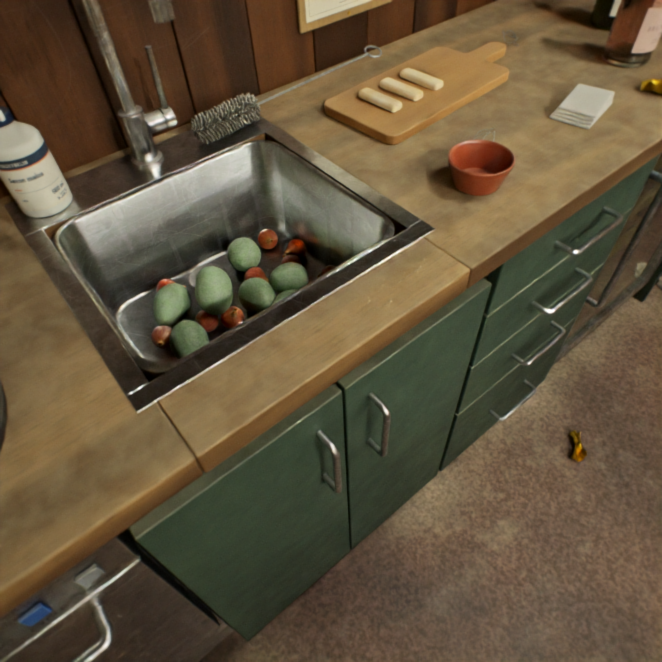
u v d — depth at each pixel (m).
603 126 0.844
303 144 0.847
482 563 1.271
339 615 1.211
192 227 0.884
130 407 0.531
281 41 0.944
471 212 0.714
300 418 0.631
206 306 0.787
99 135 0.834
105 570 0.565
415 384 0.811
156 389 0.542
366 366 0.677
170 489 0.495
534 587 1.231
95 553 0.532
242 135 0.875
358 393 0.690
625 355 1.657
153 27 0.791
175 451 0.496
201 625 0.877
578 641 1.155
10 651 0.539
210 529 0.647
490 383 1.109
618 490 1.373
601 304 1.230
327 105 0.898
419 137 0.849
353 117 0.866
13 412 0.534
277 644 1.178
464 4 1.186
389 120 0.854
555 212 0.710
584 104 0.851
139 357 0.574
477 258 0.653
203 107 0.922
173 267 0.906
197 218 0.880
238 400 0.531
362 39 1.058
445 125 0.870
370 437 0.824
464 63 0.981
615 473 1.404
